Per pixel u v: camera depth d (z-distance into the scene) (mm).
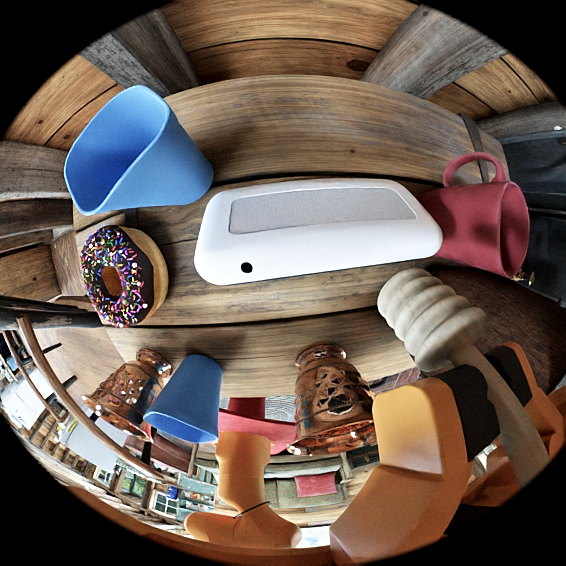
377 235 83
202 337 176
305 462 926
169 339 174
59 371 838
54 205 298
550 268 433
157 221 135
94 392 77
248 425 316
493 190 64
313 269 89
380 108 115
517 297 65
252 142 123
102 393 81
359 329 190
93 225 124
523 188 290
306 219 87
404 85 119
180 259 149
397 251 87
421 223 86
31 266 329
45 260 452
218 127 114
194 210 137
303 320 180
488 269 89
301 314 177
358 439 109
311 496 715
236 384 203
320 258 84
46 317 102
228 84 94
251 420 307
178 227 140
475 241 86
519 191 58
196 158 79
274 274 88
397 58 81
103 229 98
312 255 83
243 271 87
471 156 88
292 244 81
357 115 118
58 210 330
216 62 122
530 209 531
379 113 117
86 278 99
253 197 99
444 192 112
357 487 813
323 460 926
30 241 266
